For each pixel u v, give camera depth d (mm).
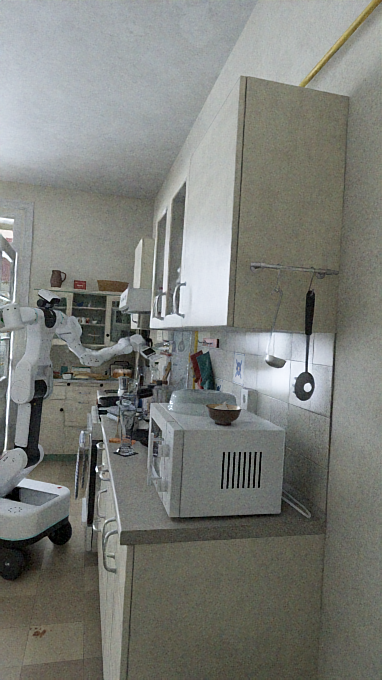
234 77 2405
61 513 2699
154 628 1165
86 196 5142
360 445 1143
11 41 2506
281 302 1241
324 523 1274
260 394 1788
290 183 1244
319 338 1360
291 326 1249
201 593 1195
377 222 1126
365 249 1169
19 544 2423
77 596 2319
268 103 1226
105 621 1710
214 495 1232
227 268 1224
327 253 1273
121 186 4905
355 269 1208
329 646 1229
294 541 1257
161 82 2831
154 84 2858
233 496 1245
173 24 2295
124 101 3090
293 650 1260
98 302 5162
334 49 1323
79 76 2815
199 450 1221
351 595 1145
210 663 1202
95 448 2698
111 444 2001
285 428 1551
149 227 5316
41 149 4007
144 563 1158
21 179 4858
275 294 1236
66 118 3388
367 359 1135
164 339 4100
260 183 1223
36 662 1847
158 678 1169
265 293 1229
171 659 1177
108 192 5143
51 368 2765
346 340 1231
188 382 3030
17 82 2925
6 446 4965
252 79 1215
